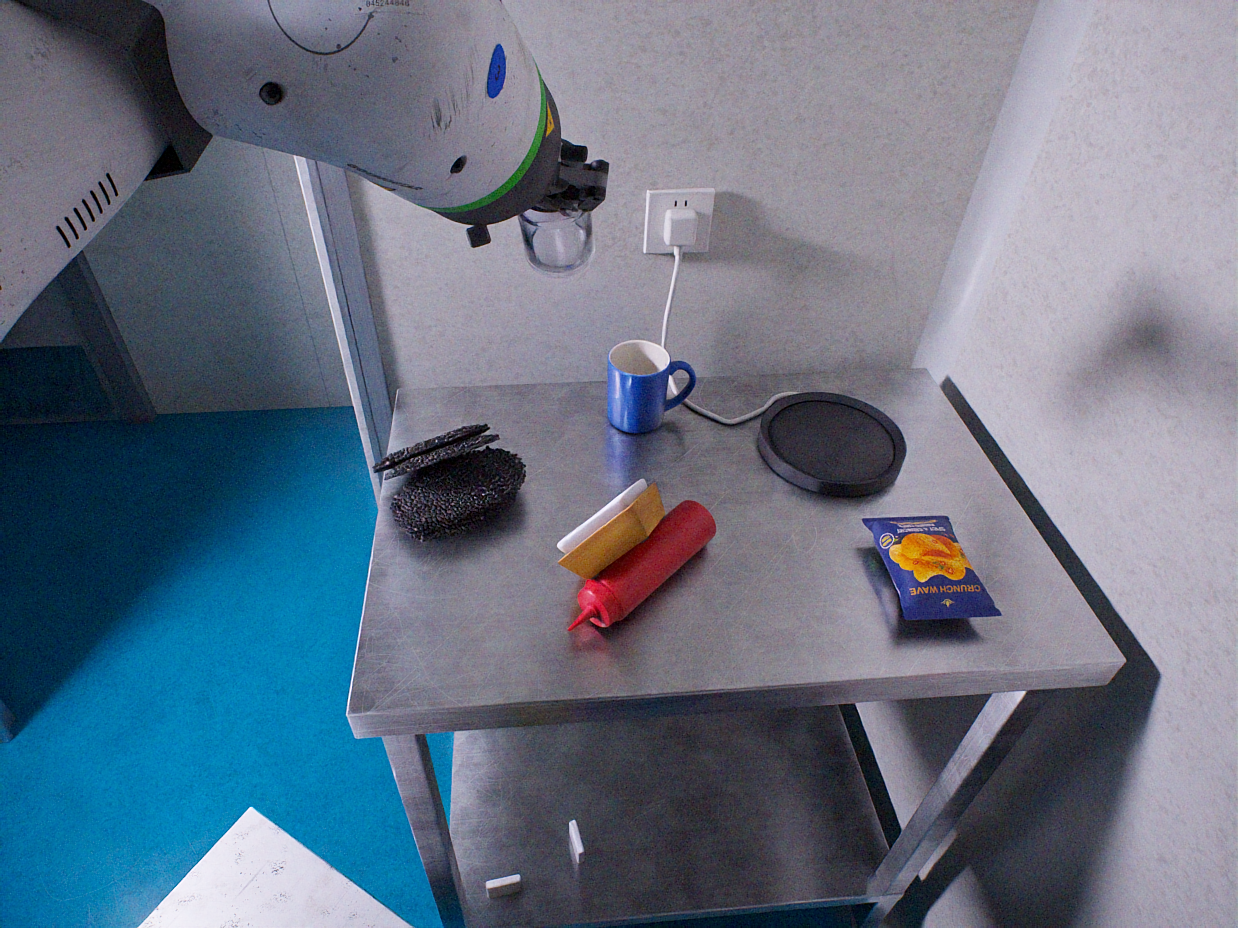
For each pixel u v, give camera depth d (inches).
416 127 12.12
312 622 74.43
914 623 31.91
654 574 31.57
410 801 36.15
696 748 57.17
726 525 35.80
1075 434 35.38
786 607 32.42
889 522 34.04
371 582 33.10
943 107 36.78
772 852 51.85
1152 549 31.26
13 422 94.70
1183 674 30.04
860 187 39.08
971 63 35.56
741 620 31.91
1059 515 36.72
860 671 30.21
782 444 39.06
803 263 41.67
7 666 70.47
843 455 38.51
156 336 89.90
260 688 69.18
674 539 32.48
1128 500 32.41
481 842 52.08
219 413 97.34
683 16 33.27
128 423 95.68
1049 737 38.22
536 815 53.44
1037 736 39.15
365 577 78.53
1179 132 29.05
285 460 91.14
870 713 59.12
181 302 87.33
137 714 67.18
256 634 73.35
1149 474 31.24
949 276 42.91
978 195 39.85
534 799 54.25
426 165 13.34
